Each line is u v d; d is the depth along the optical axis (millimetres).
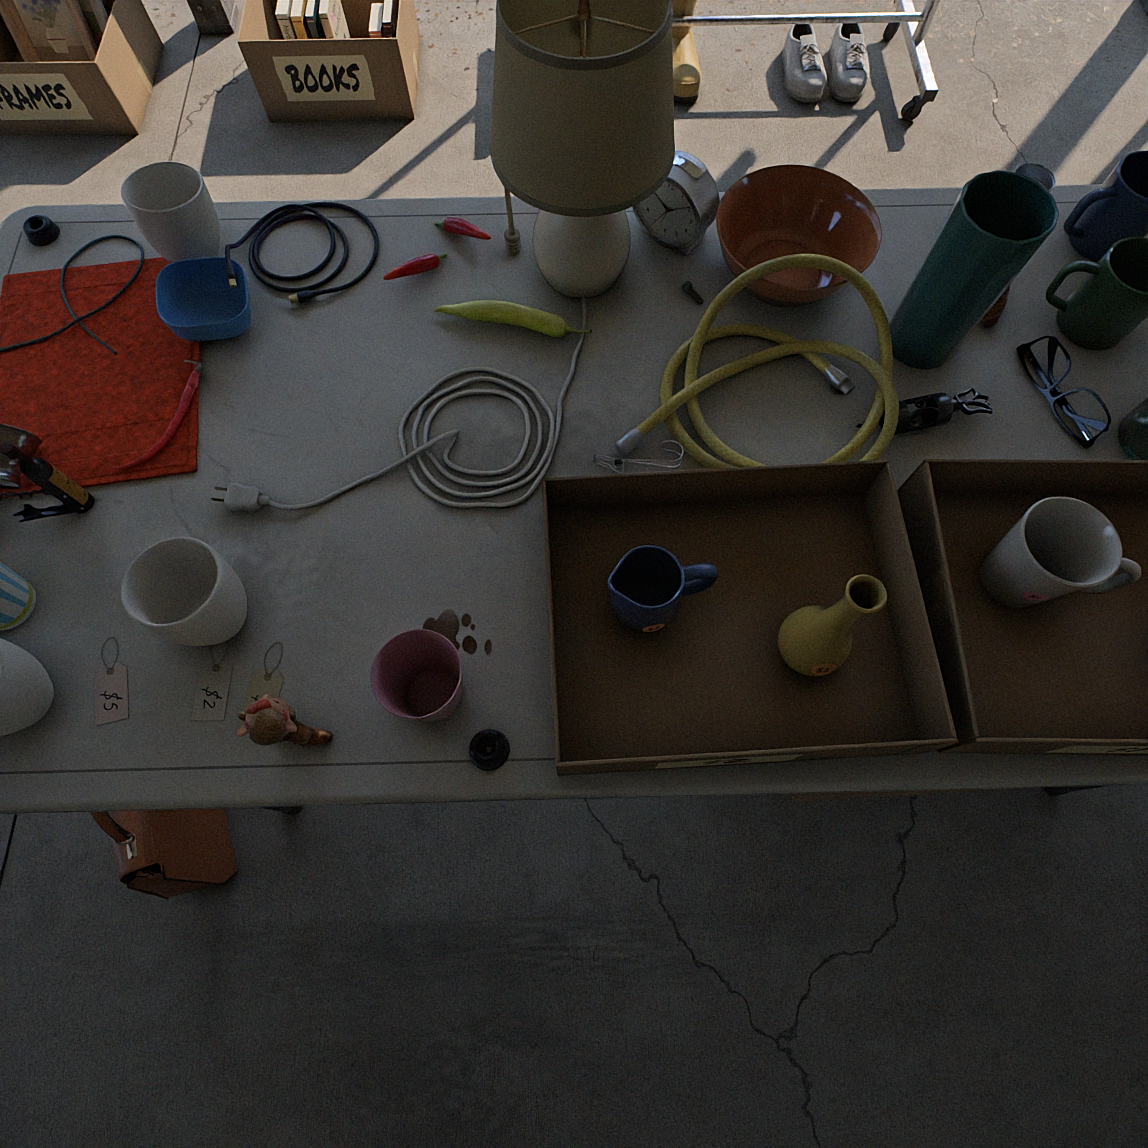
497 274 933
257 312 912
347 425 853
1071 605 766
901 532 725
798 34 2134
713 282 927
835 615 632
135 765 715
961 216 708
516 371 879
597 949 1318
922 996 1290
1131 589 772
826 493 807
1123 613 763
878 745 647
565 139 673
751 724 722
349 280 929
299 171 2001
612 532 797
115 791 706
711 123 2064
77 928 1332
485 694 739
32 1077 1249
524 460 836
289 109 2034
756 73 2137
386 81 1968
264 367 882
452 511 813
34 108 1977
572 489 763
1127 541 792
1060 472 767
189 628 677
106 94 1943
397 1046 1265
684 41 2035
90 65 1872
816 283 919
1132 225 879
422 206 974
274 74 1944
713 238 953
